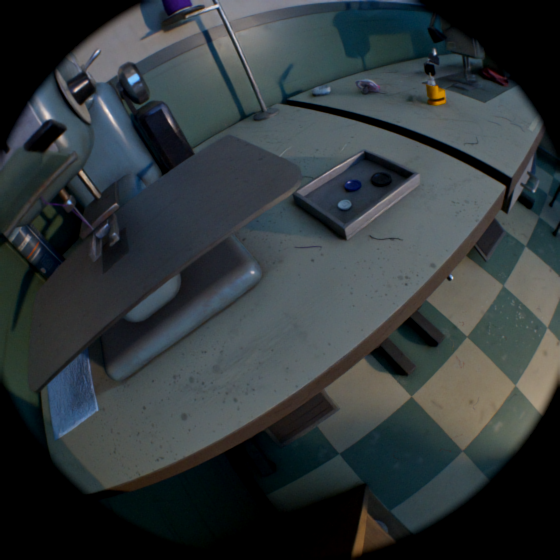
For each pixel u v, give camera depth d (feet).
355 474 2.166
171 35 1.209
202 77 1.556
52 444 0.660
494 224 2.966
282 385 0.646
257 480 2.395
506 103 1.176
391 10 1.685
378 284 0.734
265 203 0.584
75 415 0.734
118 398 0.747
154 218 0.717
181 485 1.420
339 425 2.592
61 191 0.490
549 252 2.649
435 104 1.294
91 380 0.823
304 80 1.951
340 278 0.786
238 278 0.794
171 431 0.635
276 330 0.749
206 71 1.538
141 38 1.110
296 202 1.033
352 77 1.999
